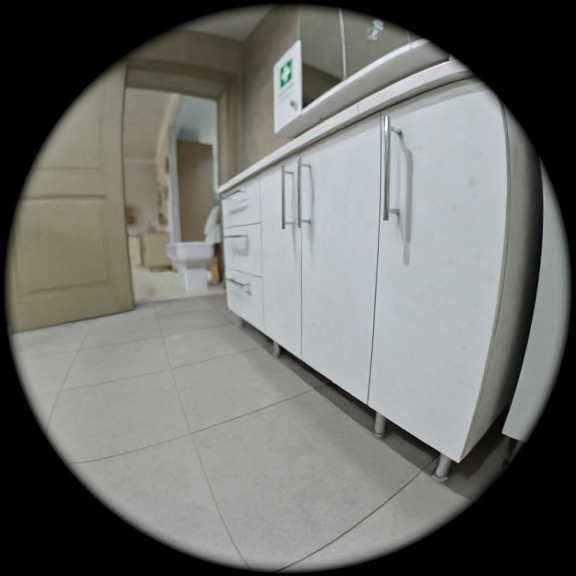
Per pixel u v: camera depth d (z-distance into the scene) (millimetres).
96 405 782
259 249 1073
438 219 422
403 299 504
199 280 2845
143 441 644
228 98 2170
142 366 1078
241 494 504
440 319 440
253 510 466
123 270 1884
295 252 831
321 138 657
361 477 543
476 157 351
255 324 1204
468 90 333
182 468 566
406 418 519
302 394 886
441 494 469
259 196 1018
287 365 1098
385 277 536
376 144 512
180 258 2601
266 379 988
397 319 521
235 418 763
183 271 2798
